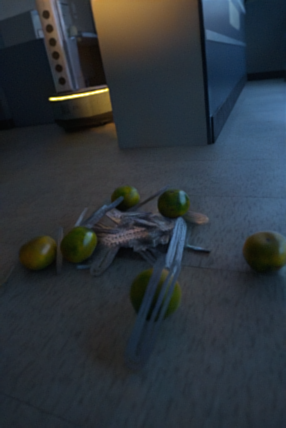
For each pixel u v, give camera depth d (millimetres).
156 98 1230
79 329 439
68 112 1971
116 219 660
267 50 3352
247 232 610
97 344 410
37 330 448
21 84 2512
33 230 760
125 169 1105
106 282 531
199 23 1038
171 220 682
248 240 491
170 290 389
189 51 1096
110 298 492
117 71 1232
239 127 1452
